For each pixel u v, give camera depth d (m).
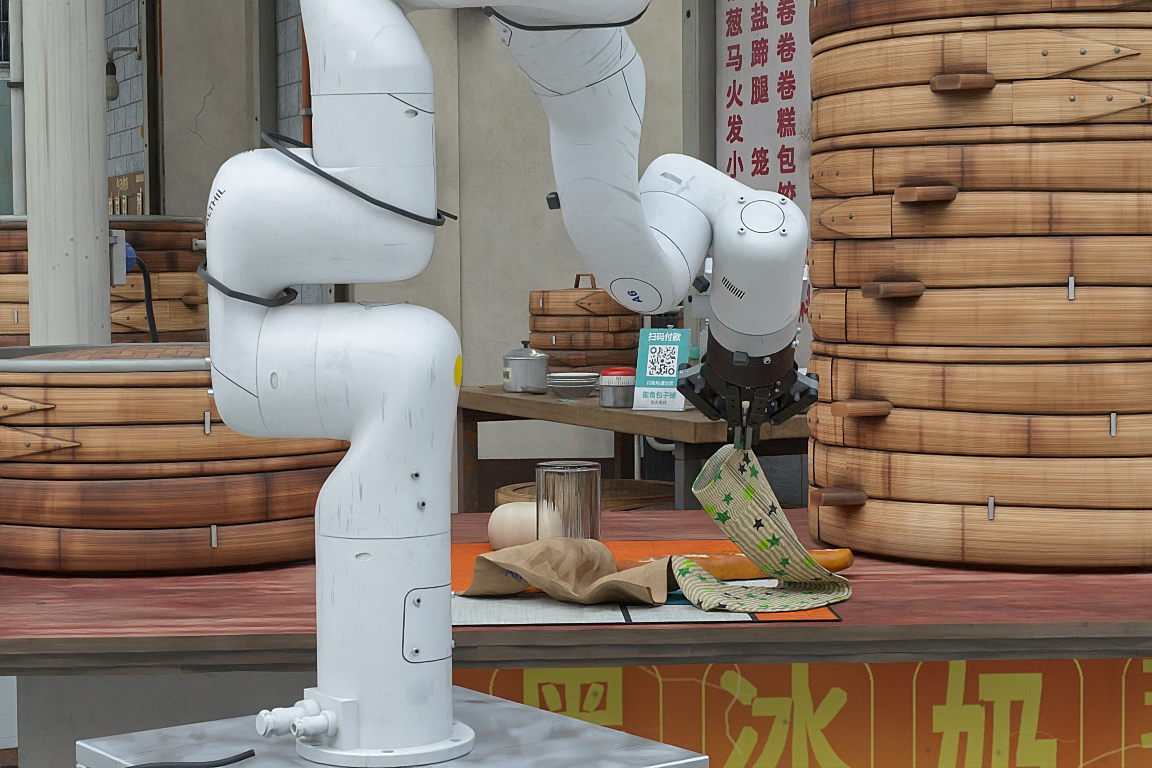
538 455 6.042
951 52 2.135
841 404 2.205
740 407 1.878
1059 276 2.107
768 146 3.698
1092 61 2.089
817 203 2.324
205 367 2.160
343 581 1.459
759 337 1.756
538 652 1.837
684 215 1.699
